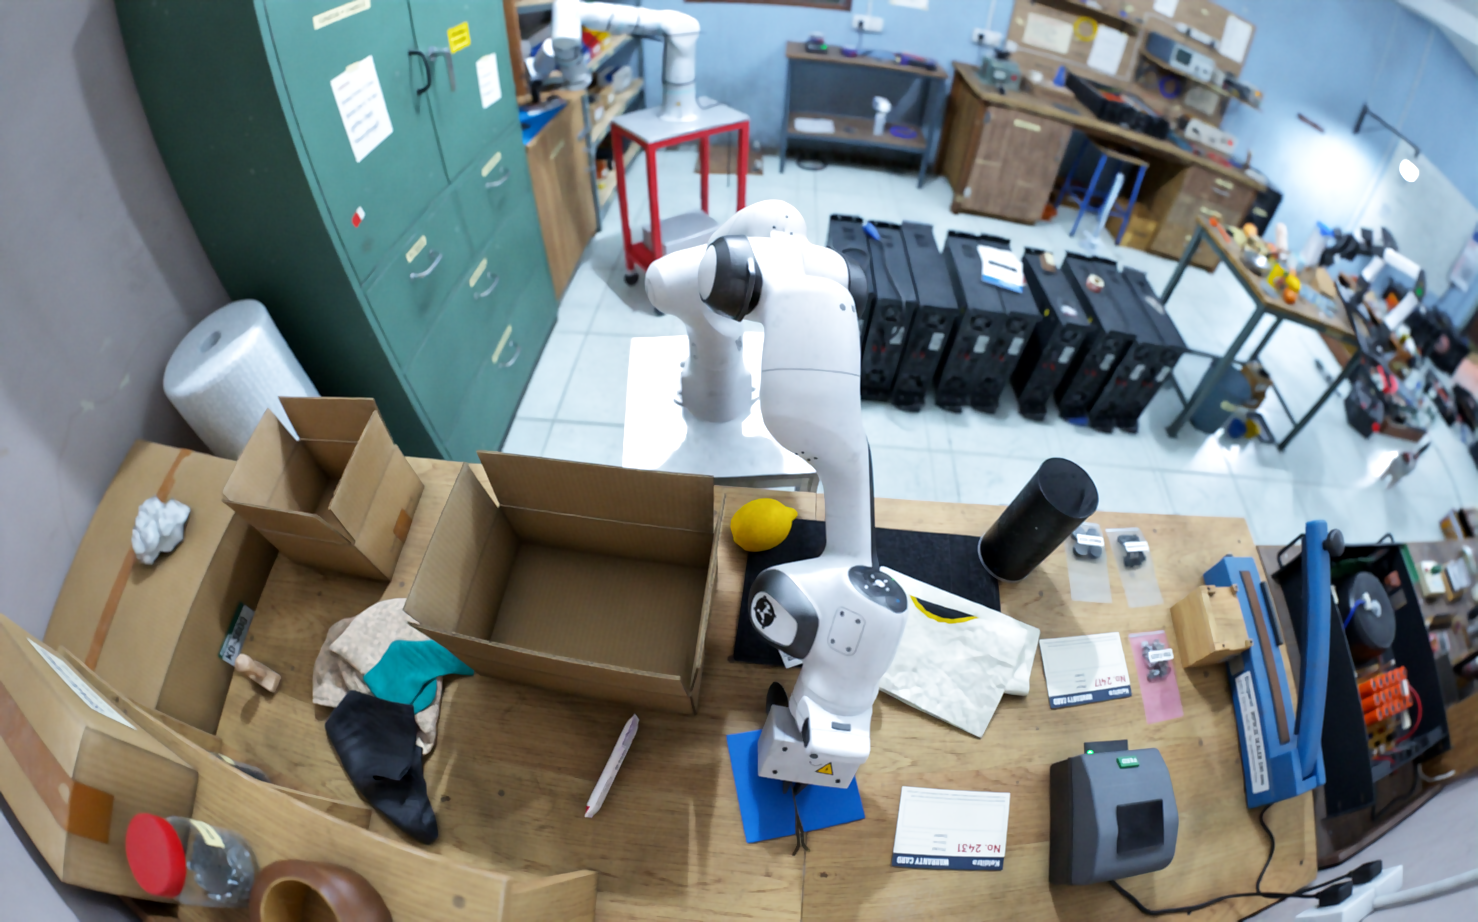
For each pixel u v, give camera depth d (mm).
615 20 1591
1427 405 2609
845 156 3685
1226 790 605
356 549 704
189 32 501
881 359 2116
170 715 507
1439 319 3073
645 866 583
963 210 3266
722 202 3166
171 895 157
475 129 1442
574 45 1601
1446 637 754
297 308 1099
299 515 616
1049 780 653
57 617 497
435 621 606
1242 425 2232
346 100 866
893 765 676
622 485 700
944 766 673
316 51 722
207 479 732
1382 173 2566
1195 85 2609
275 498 742
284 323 1138
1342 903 268
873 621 534
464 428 1687
